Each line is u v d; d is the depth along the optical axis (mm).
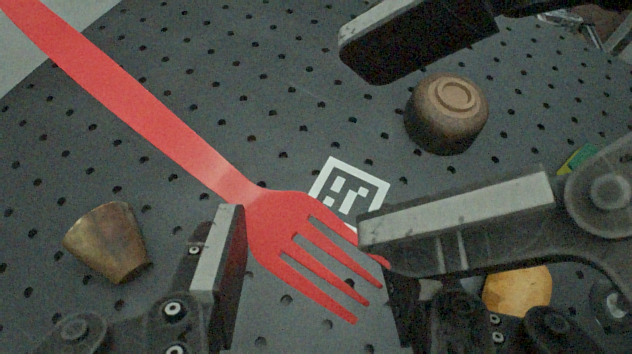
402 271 68
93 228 344
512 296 362
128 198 441
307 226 118
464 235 63
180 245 418
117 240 355
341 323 389
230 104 522
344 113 527
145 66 548
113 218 359
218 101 523
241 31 598
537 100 569
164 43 575
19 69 511
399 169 487
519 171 56
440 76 499
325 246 111
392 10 83
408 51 94
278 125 509
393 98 547
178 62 556
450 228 62
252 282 404
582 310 408
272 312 390
